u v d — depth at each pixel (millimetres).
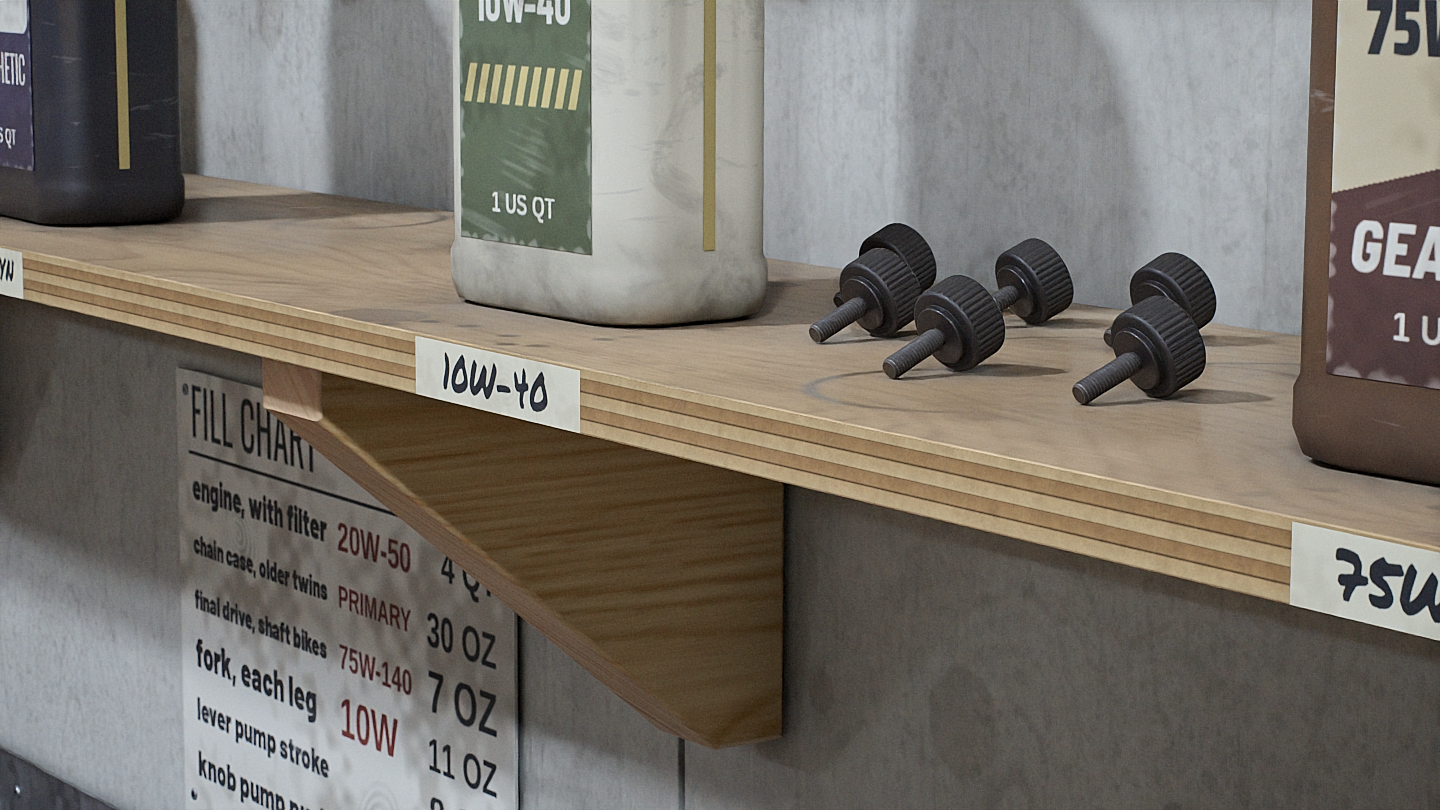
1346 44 651
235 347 980
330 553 1372
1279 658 912
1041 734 1002
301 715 1407
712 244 902
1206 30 915
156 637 1535
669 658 1076
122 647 1569
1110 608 970
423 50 1279
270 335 960
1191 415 742
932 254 947
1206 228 922
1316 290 665
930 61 1018
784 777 1118
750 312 916
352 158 1335
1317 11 660
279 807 1433
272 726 1432
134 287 1037
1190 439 707
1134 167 945
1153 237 940
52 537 1628
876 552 1064
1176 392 779
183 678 1504
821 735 1098
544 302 918
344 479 1356
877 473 721
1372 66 646
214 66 1433
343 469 1029
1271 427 725
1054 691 995
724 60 897
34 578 1652
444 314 930
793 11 1076
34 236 1157
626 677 1069
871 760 1076
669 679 1077
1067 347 862
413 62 1286
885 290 866
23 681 1676
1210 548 634
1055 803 999
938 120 1018
